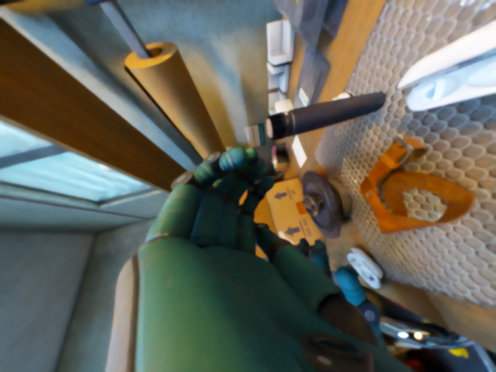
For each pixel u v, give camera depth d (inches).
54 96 10.73
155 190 39.45
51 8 10.13
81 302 45.35
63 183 28.83
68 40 11.60
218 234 3.12
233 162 2.79
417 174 5.21
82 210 36.06
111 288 46.40
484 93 3.01
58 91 11.05
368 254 9.52
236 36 13.97
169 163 23.80
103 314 43.38
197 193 2.44
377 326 3.39
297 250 2.98
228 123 23.42
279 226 17.20
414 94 4.18
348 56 7.27
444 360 25.05
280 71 14.37
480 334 4.85
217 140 16.56
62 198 31.74
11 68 8.93
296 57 12.49
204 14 12.18
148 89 9.78
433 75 3.71
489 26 2.51
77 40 11.72
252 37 14.34
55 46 11.71
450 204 4.61
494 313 4.40
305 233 16.54
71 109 11.62
